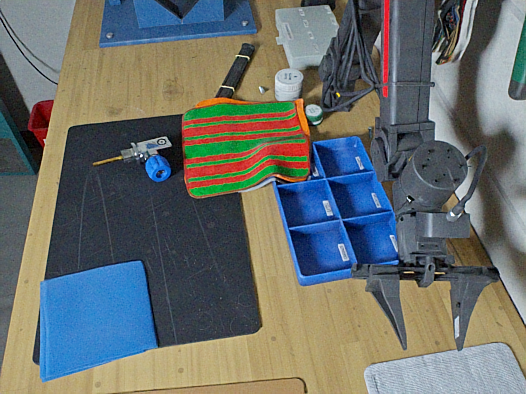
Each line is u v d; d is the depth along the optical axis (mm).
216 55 1040
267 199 778
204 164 813
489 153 679
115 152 841
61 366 588
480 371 595
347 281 681
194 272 685
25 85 1911
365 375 592
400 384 585
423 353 613
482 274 548
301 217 750
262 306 656
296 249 711
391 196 784
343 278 677
